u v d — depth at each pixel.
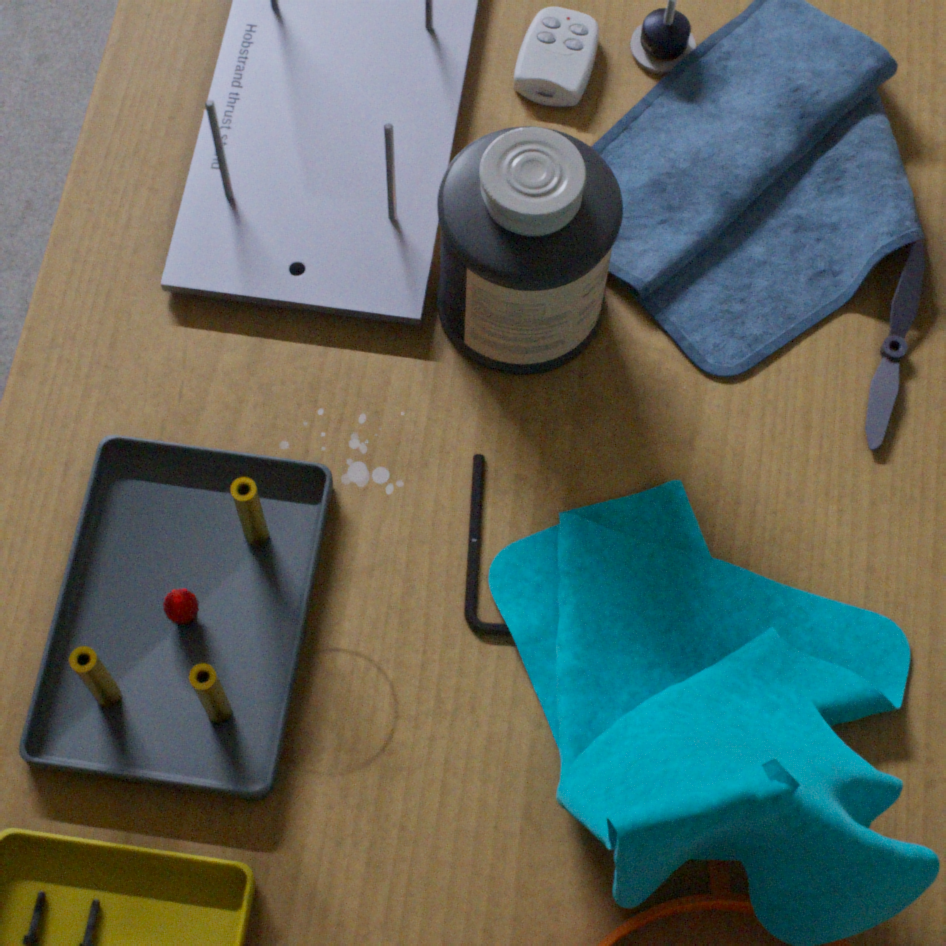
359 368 0.842
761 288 0.864
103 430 0.824
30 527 0.802
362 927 0.726
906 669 0.779
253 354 0.844
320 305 0.843
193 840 0.740
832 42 0.905
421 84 0.902
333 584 0.793
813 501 0.816
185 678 0.769
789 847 0.637
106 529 0.799
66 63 1.843
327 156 0.881
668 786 0.655
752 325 0.854
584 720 0.758
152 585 0.787
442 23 0.920
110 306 0.854
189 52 0.923
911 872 0.652
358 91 0.899
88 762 0.751
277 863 0.737
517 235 0.756
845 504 0.816
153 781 0.738
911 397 0.841
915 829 0.749
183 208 0.866
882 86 0.923
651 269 0.856
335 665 0.776
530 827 0.746
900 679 0.777
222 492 0.808
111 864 0.732
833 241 0.877
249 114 0.892
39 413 0.827
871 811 0.675
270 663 0.772
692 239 0.865
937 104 0.919
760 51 0.920
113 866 0.732
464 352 0.842
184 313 0.853
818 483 0.820
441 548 0.802
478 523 0.804
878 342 0.854
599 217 0.763
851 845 0.630
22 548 0.797
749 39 0.927
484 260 0.754
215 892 0.728
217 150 0.827
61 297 0.855
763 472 0.822
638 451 0.826
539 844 0.743
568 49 0.911
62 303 0.854
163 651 0.774
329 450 0.822
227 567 0.792
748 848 0.672
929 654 0.784
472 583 0.790
